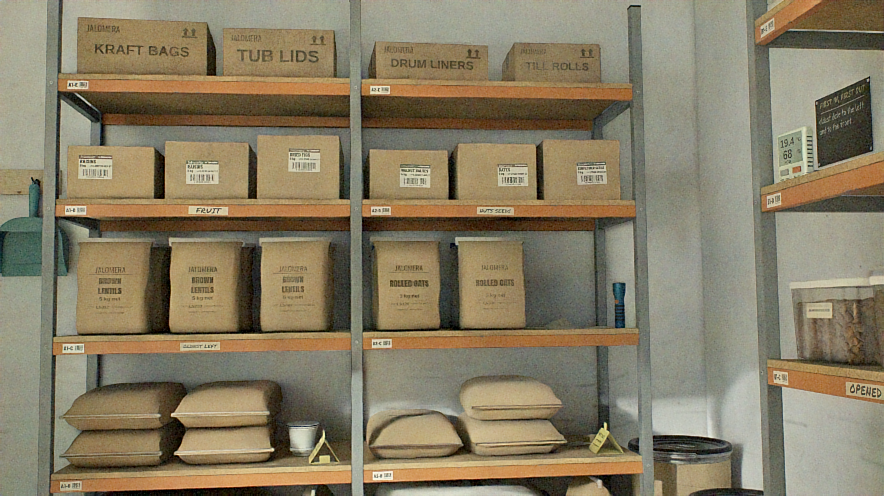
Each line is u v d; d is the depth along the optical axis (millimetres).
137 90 2672
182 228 3119
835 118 2428
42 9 3156
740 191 3028
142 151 2691
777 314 1899
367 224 3193
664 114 3389
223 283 2715
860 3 1789
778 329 1897
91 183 2662
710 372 3286
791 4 1778
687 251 3361
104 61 2729
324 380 3174
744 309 3001
